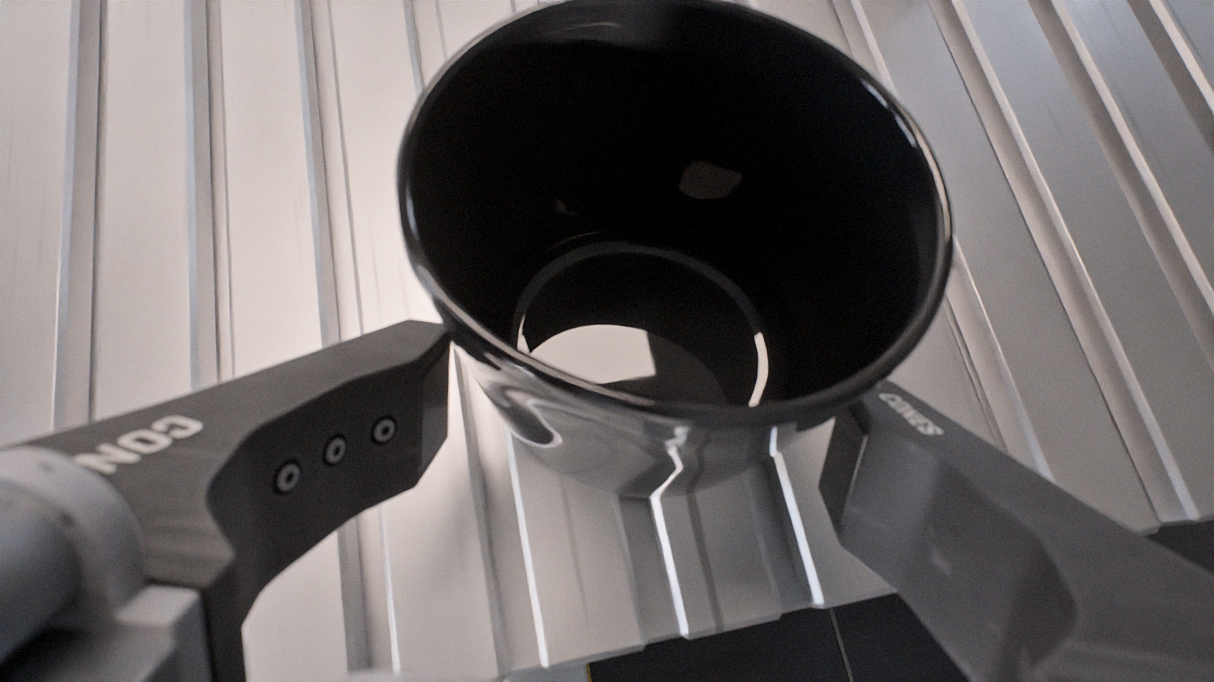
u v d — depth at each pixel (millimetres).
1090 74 214
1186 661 68
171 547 67
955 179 199
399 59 206
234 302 180
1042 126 206
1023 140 204
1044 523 89
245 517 90
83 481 58
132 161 192
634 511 178
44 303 178
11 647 53
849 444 125
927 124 205
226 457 83
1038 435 175
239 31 207
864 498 118
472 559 161
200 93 207
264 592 158
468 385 185
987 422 177
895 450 111
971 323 190
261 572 97
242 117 198
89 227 195
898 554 112
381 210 190
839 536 125
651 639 168
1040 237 203
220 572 65
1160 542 910
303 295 181
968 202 197
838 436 132
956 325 197
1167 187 201
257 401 97
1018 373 181
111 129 195
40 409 169
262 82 202
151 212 187
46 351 174
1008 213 196
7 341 174
